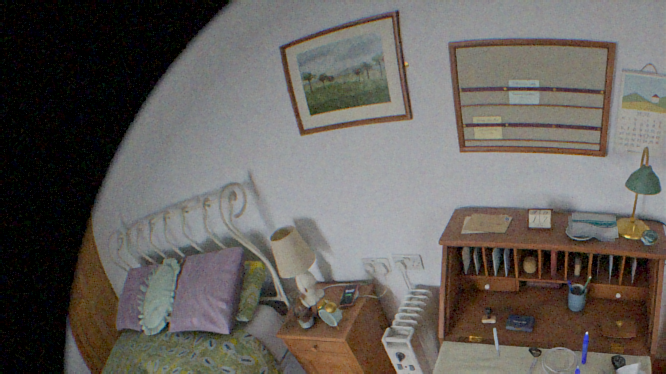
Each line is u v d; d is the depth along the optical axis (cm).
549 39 94.1
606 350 141.3
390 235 160.8
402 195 144.3
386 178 137.8
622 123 116.7
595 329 147.2
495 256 146.6
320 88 103.9
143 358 131.9
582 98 110.2
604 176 134.4
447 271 138.5
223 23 61.2
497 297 156.0
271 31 78.8
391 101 111.5
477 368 134.8
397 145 126.4
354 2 79.1
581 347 141.8
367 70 101.0
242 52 81.6
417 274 179.1
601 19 89.2
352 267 176.5
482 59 100.3
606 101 110.1
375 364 193.1
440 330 141.2
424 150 128.4
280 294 174.7
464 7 86.4
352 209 149.4
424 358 178.7
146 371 128.2
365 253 169.3
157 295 138.1
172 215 127.9
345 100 109.3
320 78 100.6
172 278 143.3
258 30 75.9
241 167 126.7
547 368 135.6
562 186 139.1
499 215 142.8
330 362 178.4
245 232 156.6
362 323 175.8
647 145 122.2
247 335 153.7
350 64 98.2
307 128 116.6
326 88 104.3
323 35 86.8
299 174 133.6
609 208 145.3
